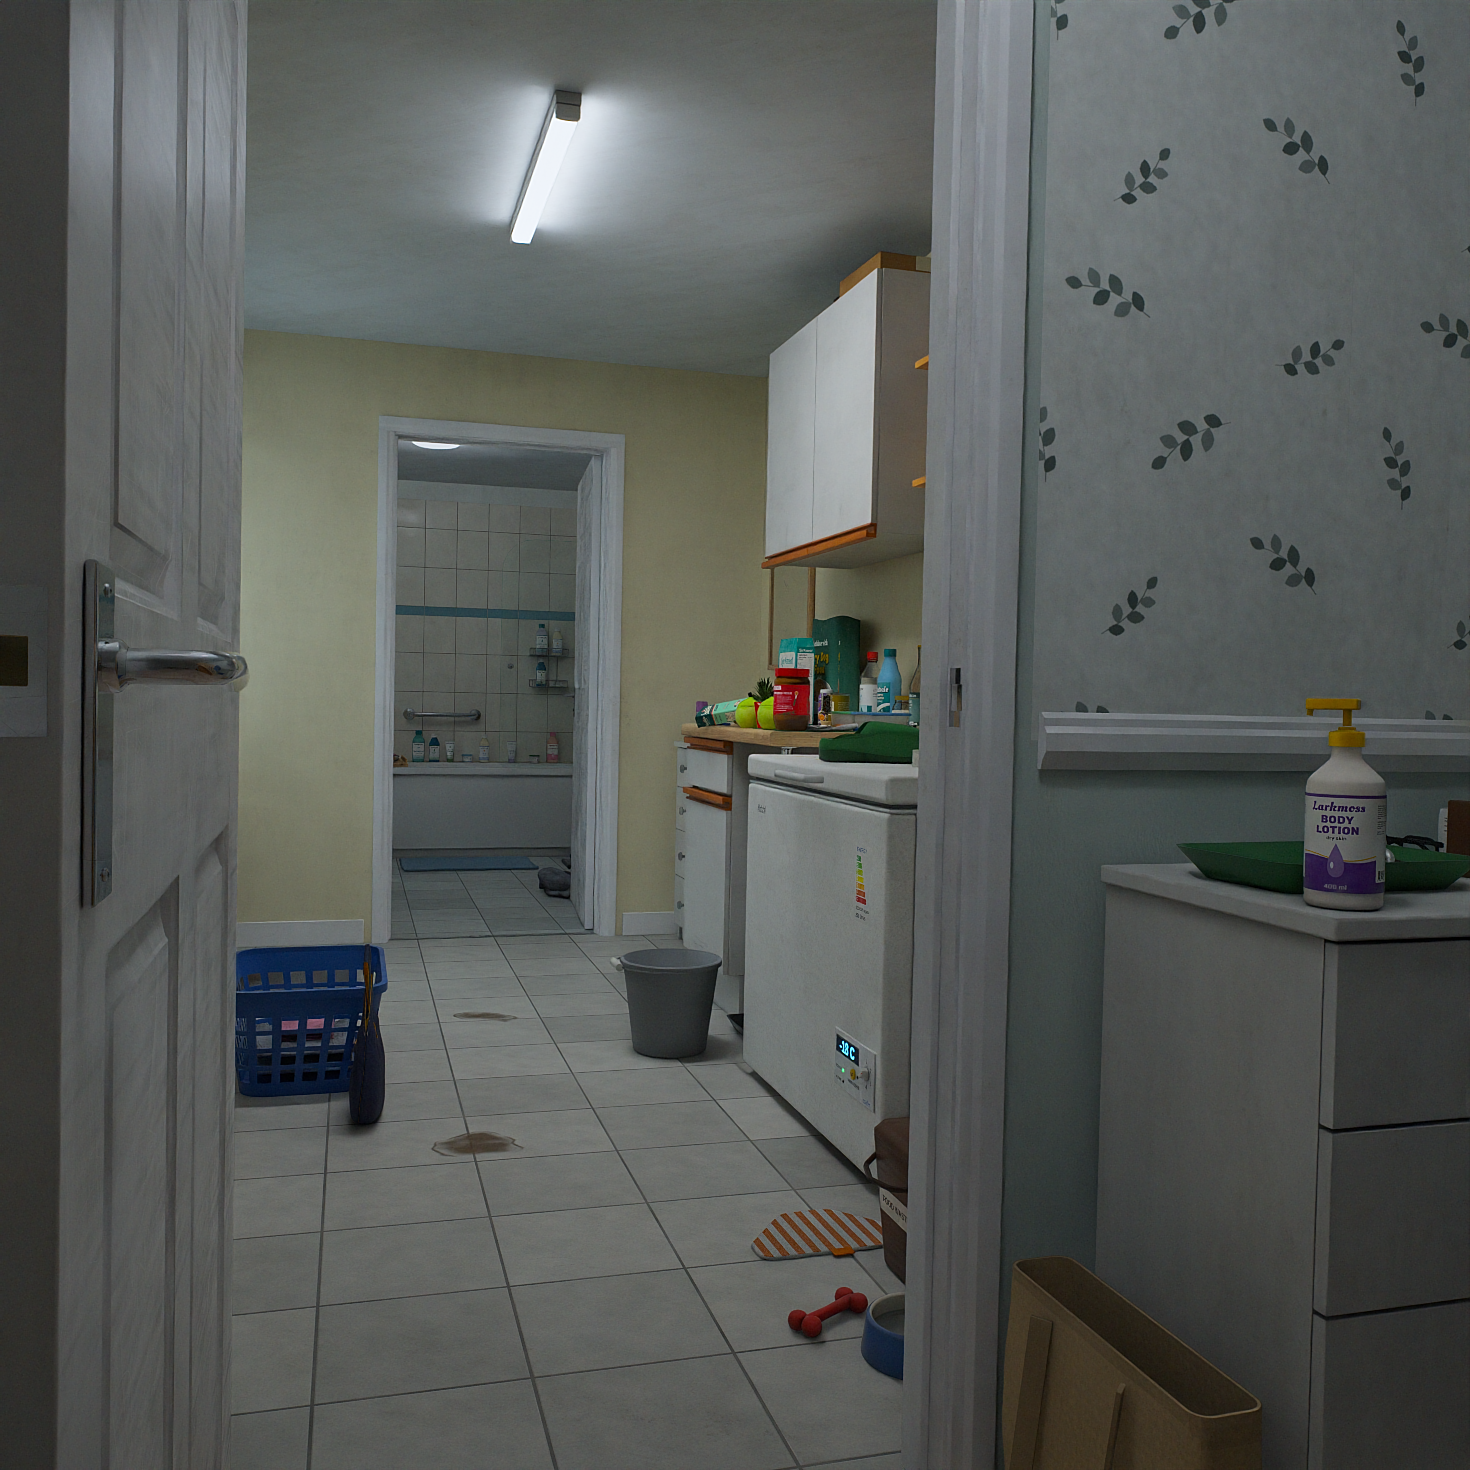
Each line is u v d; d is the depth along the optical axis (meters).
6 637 0.511
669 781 5.512
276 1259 2.281
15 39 0.512
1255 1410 1.219
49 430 0.519
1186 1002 1.444
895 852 2.569
